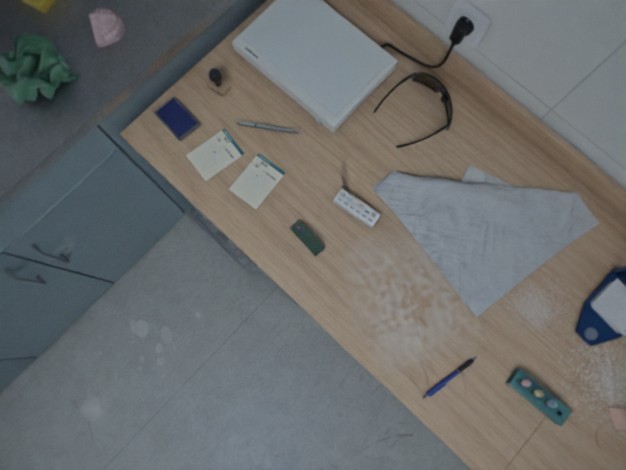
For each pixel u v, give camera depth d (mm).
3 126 930
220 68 1073
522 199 1004
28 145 922
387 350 949
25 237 1076
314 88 1025
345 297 969
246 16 1130
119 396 1681
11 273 1102
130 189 1287
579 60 819
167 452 1645
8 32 973
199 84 1064
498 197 999
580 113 907
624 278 972
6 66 911
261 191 1013
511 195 1004
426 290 975
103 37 948
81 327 1729
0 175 909
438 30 1019
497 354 950
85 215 1205
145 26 980
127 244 1520
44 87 909
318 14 1063
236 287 1768
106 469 1630
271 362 1713
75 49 967
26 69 914
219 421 1668
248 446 1653
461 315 965
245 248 988
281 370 1708
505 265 987
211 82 1048
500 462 908
